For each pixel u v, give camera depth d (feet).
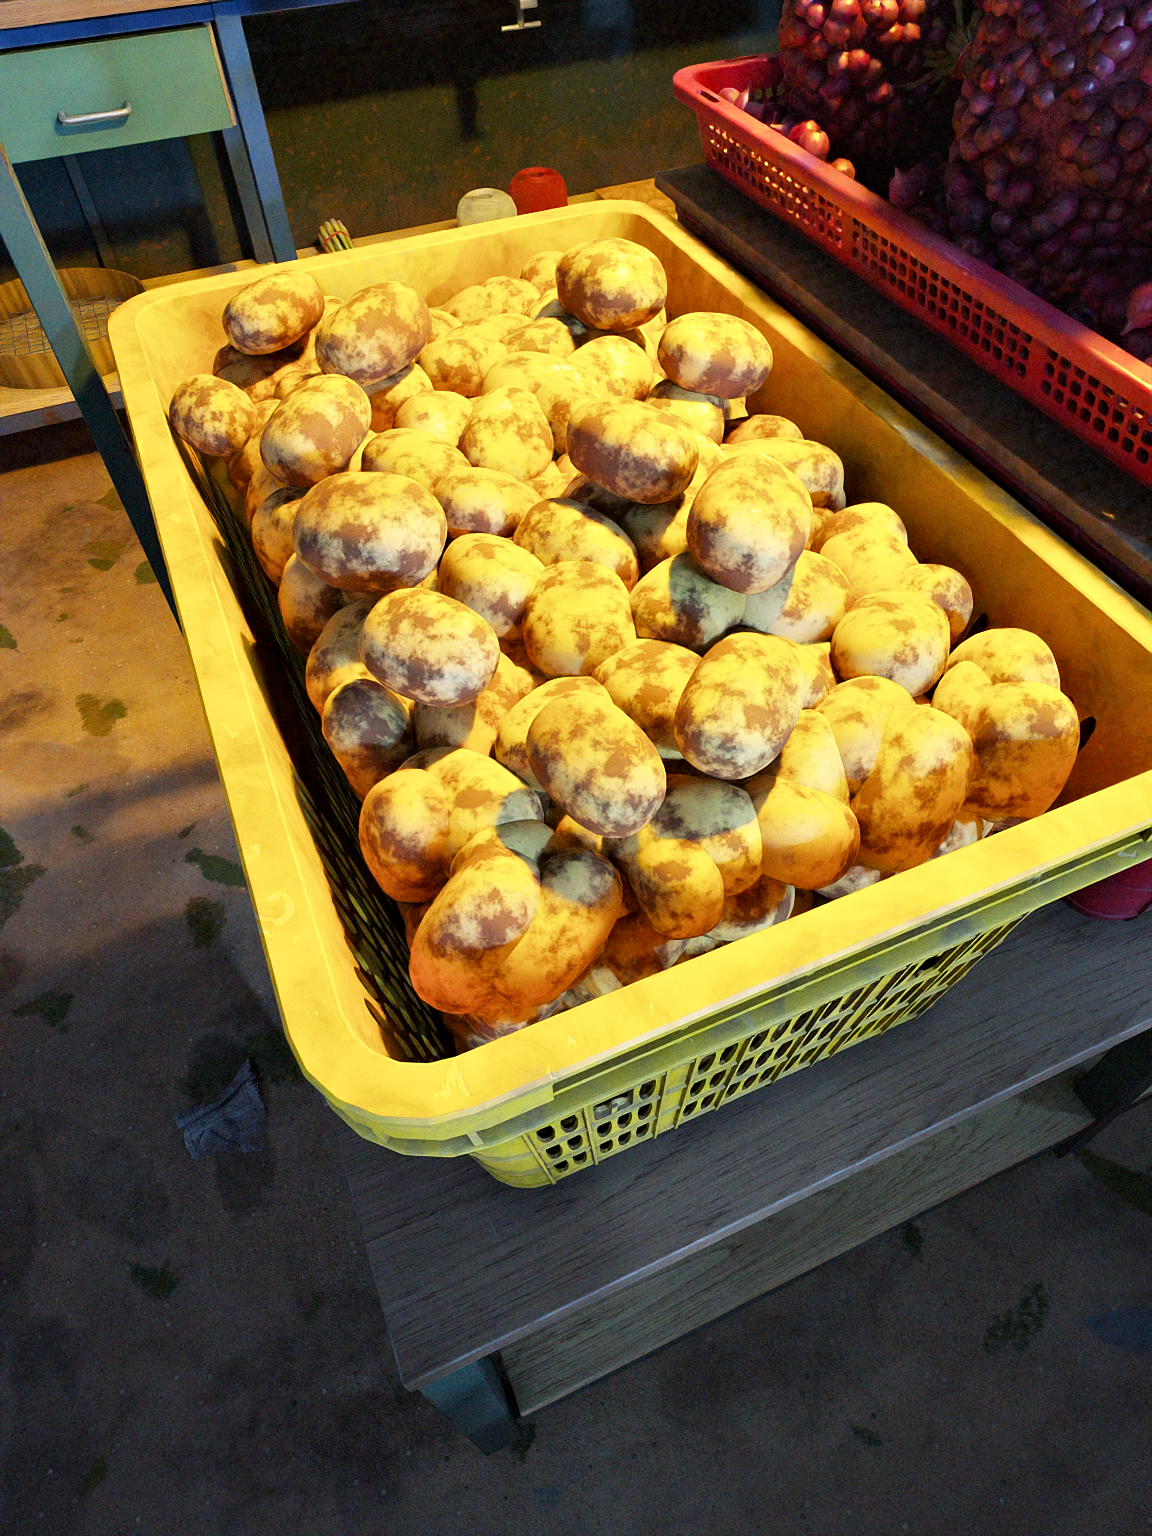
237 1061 4.009
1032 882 1.429
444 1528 3.037
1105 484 1.834
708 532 1.572
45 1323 3.417
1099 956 2.457
